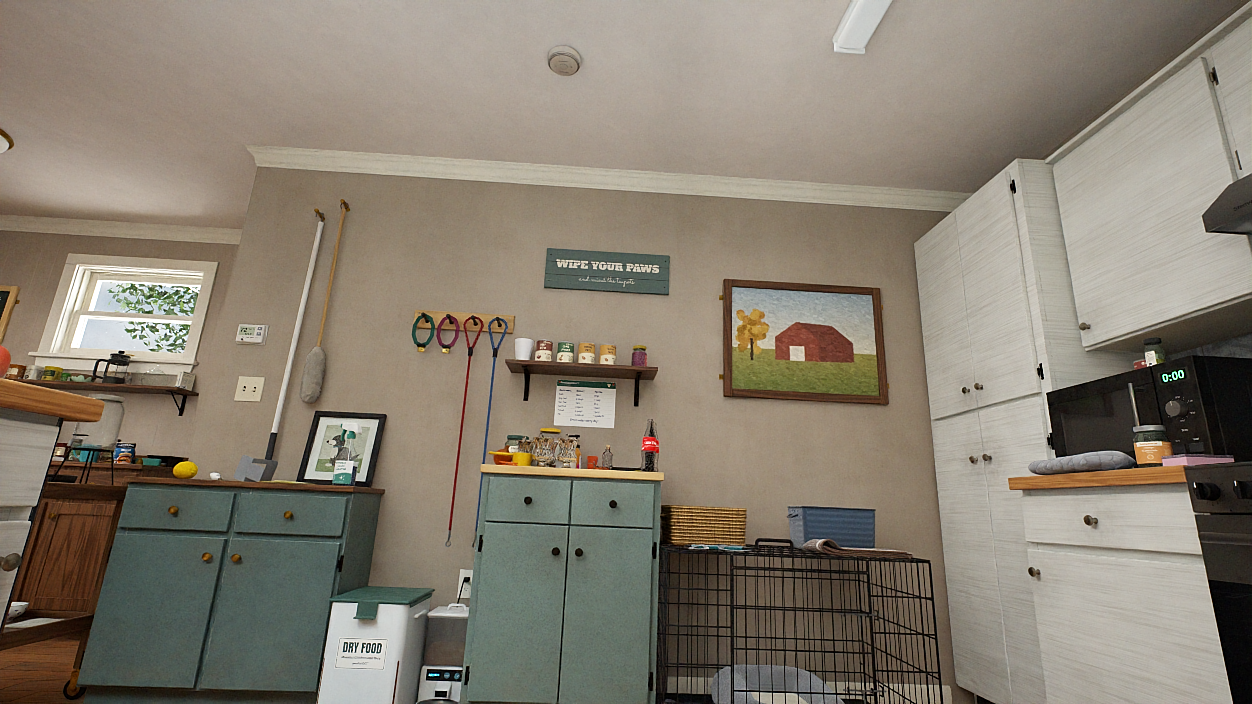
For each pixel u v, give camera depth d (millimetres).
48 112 2740
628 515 2163
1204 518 1305
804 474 2691
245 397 2644
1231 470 1255
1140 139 1882
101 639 2063
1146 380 1643
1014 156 2750
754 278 2933
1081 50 2126
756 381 2781
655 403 2741
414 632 2133
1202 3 1916
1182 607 1371
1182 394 1539
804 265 2966
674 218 2997
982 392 2374
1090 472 1618
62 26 2222
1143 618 1466
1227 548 1254
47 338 3647
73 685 2113
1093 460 1604
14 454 981
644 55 2239
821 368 2815
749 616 2519
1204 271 1658
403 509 2560
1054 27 2033
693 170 2976
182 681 2043
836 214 3052
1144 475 1458
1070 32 2051
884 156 2793
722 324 2861
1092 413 1829
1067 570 1708
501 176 2994
